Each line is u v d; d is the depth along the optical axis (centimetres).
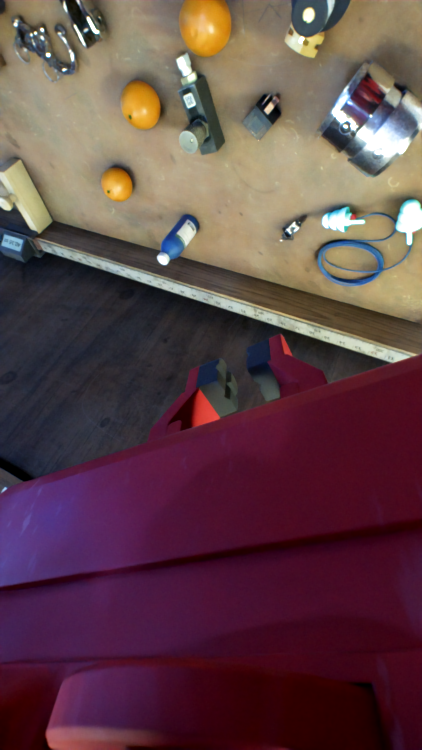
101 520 8.8
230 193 50.7
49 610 7.8
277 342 12.6
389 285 50.9
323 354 61.2
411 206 38.7
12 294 76.7
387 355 53.7
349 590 5.2
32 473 54.4
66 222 75.8
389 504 5.6
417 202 38.7
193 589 6.5
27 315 72.9
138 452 10.2
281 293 59.9
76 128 54.1
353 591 5.2
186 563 6.9
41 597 8.2
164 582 6.9
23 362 66.3
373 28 30.5
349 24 31.0
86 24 39.3
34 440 57.4
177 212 58.5
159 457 9.5
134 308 71.1
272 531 6.3
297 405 8.3
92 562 7.9
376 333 53.7
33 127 58.0
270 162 44.3
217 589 6.2
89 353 66.0
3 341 69.6
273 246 55.0
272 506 6.6
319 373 10.0
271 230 52.7
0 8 43.0
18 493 12.0
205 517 7.2
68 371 64.2
